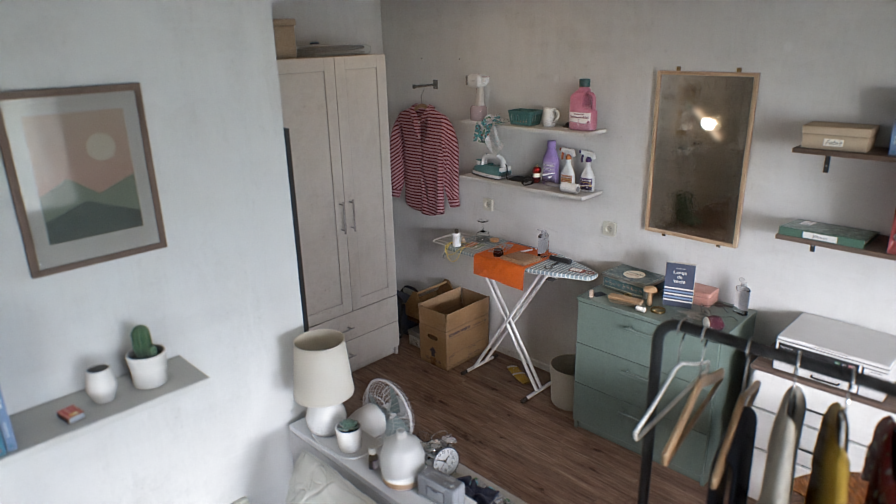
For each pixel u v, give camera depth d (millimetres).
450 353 4253
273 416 1997
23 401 1486
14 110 1340
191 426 1804
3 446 1323
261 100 1743
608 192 3590
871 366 2529
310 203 3731
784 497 1123
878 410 2538
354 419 1895
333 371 1845
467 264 4536
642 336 3153
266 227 1838
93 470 1635
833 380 2636
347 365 1894
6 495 1503
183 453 1805
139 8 1482
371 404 2073
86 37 1419
